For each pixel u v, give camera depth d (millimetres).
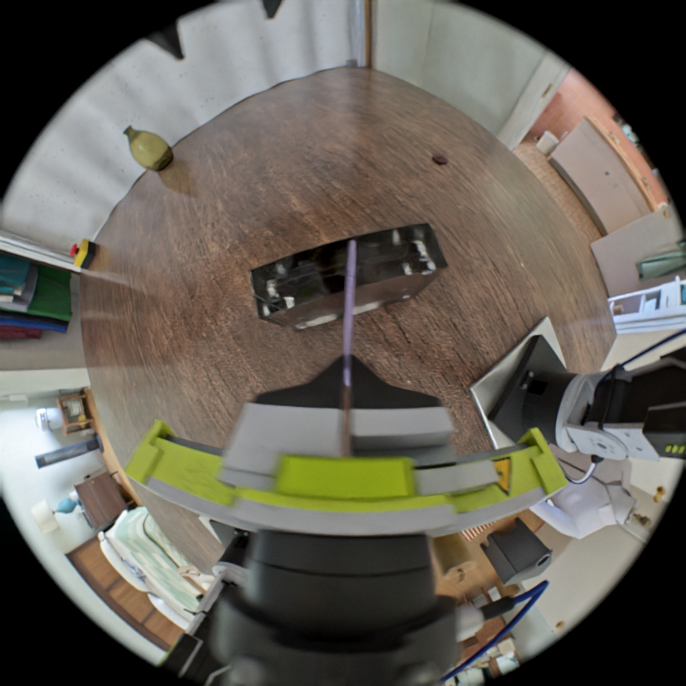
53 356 427
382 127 240
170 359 261
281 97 265
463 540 55
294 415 70
